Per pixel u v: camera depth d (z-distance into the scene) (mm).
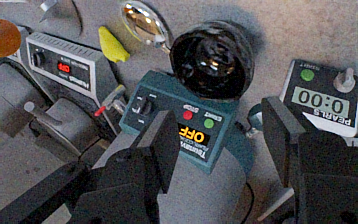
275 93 347
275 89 340
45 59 581
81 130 635
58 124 574
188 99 385
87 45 547
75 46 534
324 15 221
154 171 73
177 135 106
